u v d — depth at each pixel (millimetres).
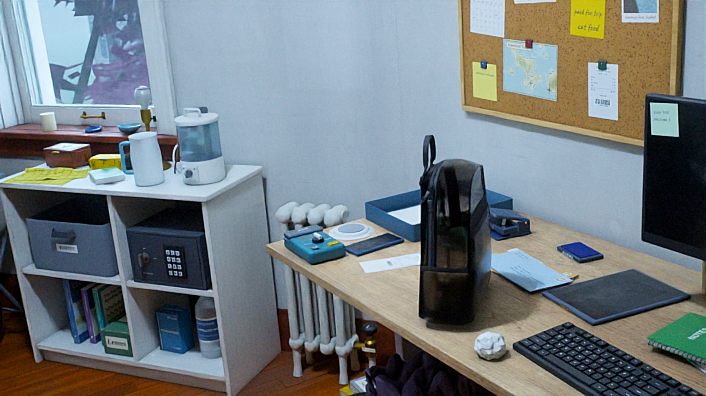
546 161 2218
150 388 3047
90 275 3071
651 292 1741
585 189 2118
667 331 1539
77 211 3375
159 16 3014
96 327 3245
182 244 2832
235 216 2886
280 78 2915
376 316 1781
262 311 3091
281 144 2994
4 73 3521
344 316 2941
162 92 3120
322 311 2921
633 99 1907
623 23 1885
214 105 3064
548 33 2091
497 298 1792
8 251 3765
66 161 3176
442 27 2475
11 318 3744
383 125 2805
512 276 1880
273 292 3158
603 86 1973
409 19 2609
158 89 3124
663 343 1497
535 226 2199
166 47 3056
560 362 1475
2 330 3629
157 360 3079
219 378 2934
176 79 3099
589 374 1427
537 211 2291
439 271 1629
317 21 2791
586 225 2142
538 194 2273
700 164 1532
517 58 2205
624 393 1362
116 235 2936
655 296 1721
